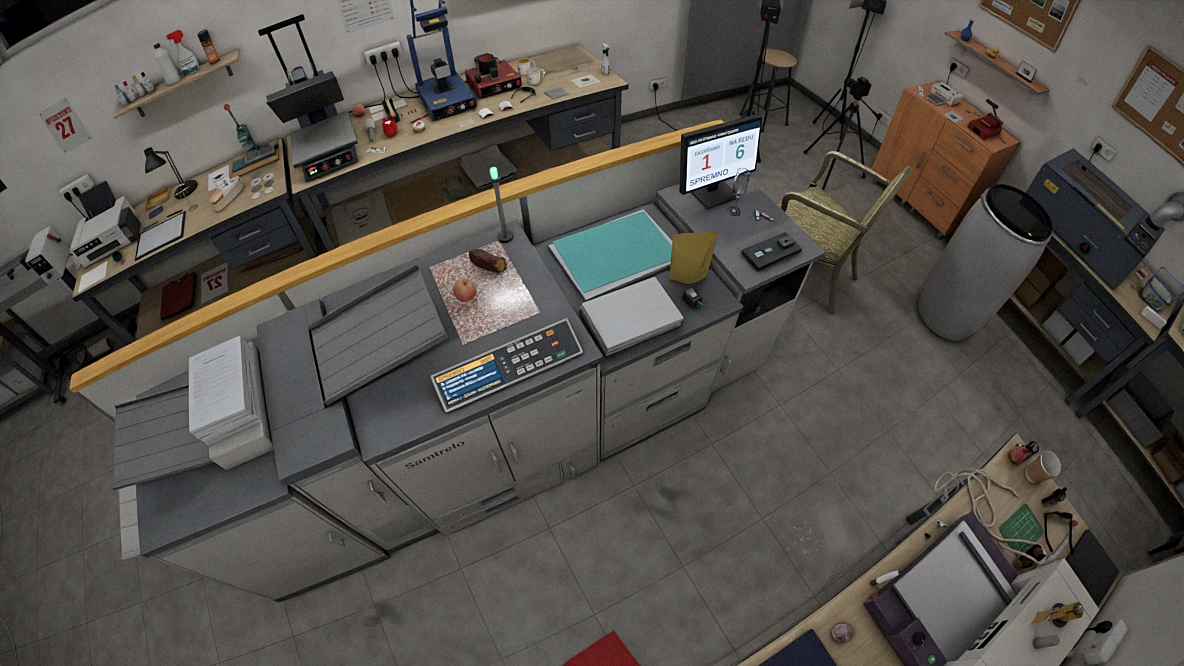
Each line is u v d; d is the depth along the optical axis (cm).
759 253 200.0
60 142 205.4
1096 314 224.3
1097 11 196.3
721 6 360.4
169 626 193.2
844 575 216.0
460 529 233.2
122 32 190.5
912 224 353.9
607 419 212.4
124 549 143.6
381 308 168.5
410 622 206.8
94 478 235.7
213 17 215.4
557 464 220.4
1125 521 212.7
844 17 375.5
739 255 202.9
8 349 248.6
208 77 237.4
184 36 213.1
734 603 211.9
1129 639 93.2
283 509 147.8
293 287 180.7
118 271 227.0
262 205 253.2
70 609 188.4
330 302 182.1
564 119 312.9
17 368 238.6
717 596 214.2
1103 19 195.3
